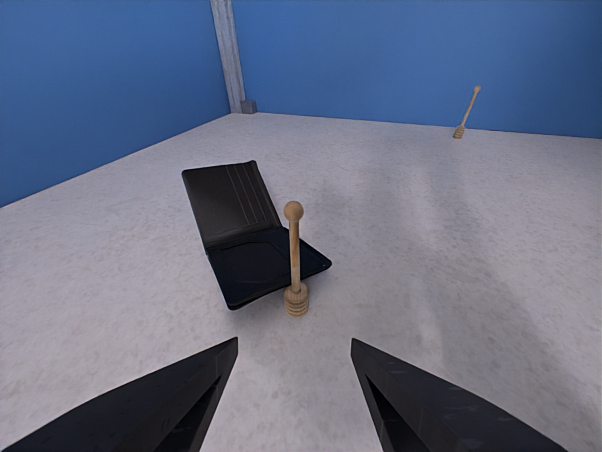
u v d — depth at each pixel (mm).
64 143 379
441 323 191
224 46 662
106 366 166
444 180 390
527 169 424
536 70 524
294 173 412
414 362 168
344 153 487
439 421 55
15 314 198
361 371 102
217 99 697
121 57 433
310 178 397
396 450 75
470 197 347
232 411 145
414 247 262
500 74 545
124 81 446
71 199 344
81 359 169
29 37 322
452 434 51
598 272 233
